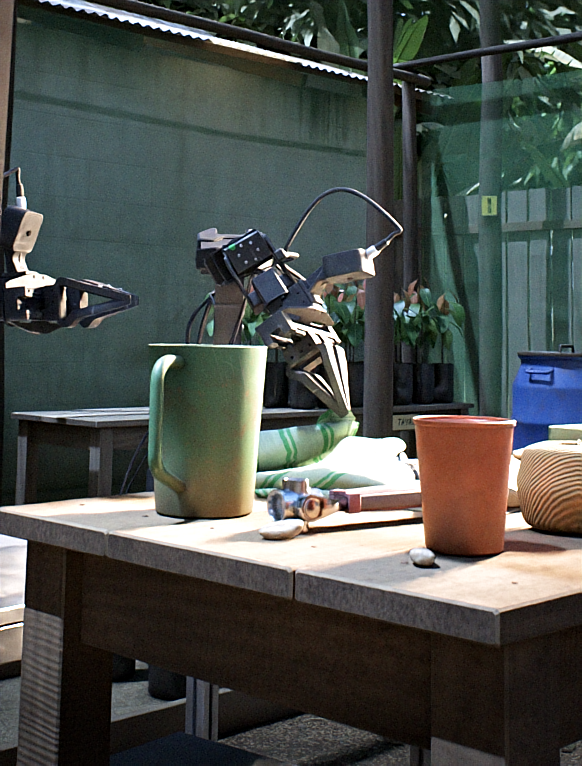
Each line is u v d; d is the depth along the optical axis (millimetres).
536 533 1030
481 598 774
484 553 916
